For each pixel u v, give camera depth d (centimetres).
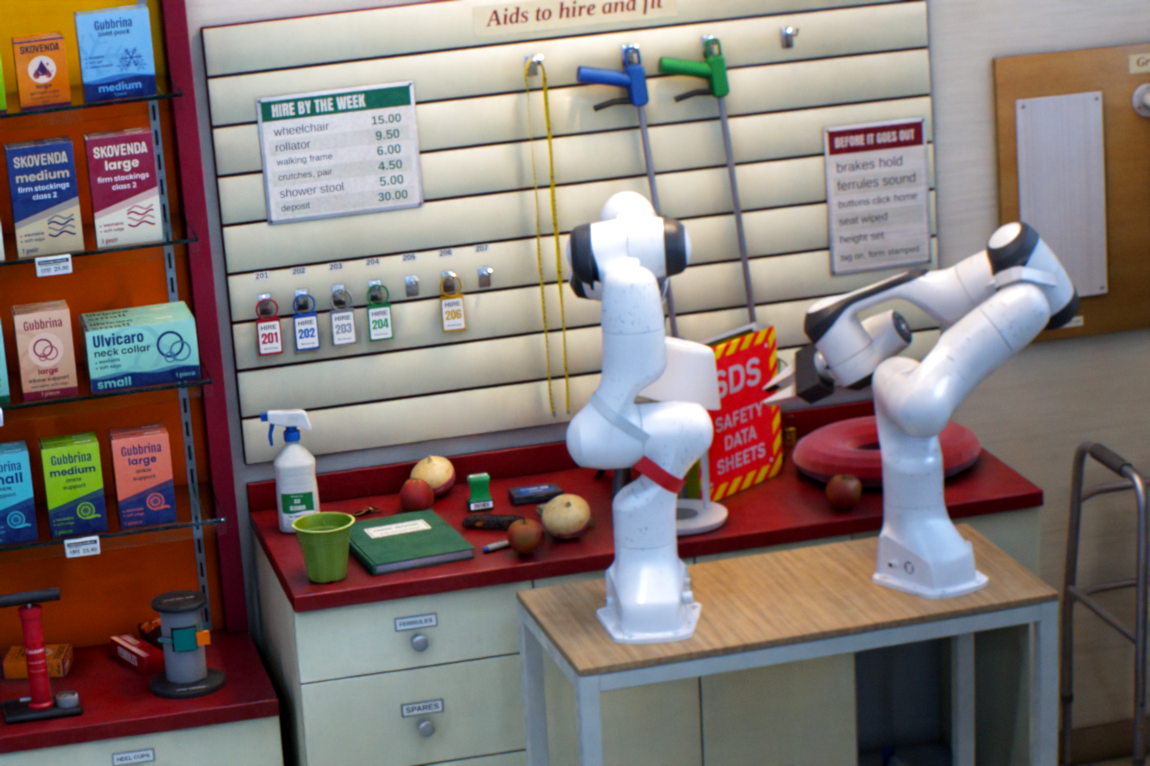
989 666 583.4
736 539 543.1
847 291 588.9
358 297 579.7
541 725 534.6
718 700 553.8
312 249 576.2
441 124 571.8
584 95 572.8
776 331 589.6
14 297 573.3
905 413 495.3
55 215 545.0
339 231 575.7
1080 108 582.4
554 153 575.4
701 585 521.9
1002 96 581.1
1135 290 595.1
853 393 597.2
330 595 538.5
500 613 544.8
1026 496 546.5
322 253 576.6
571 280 541.7
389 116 570.0
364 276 578.6
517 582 543.4
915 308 591.1
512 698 549.6
